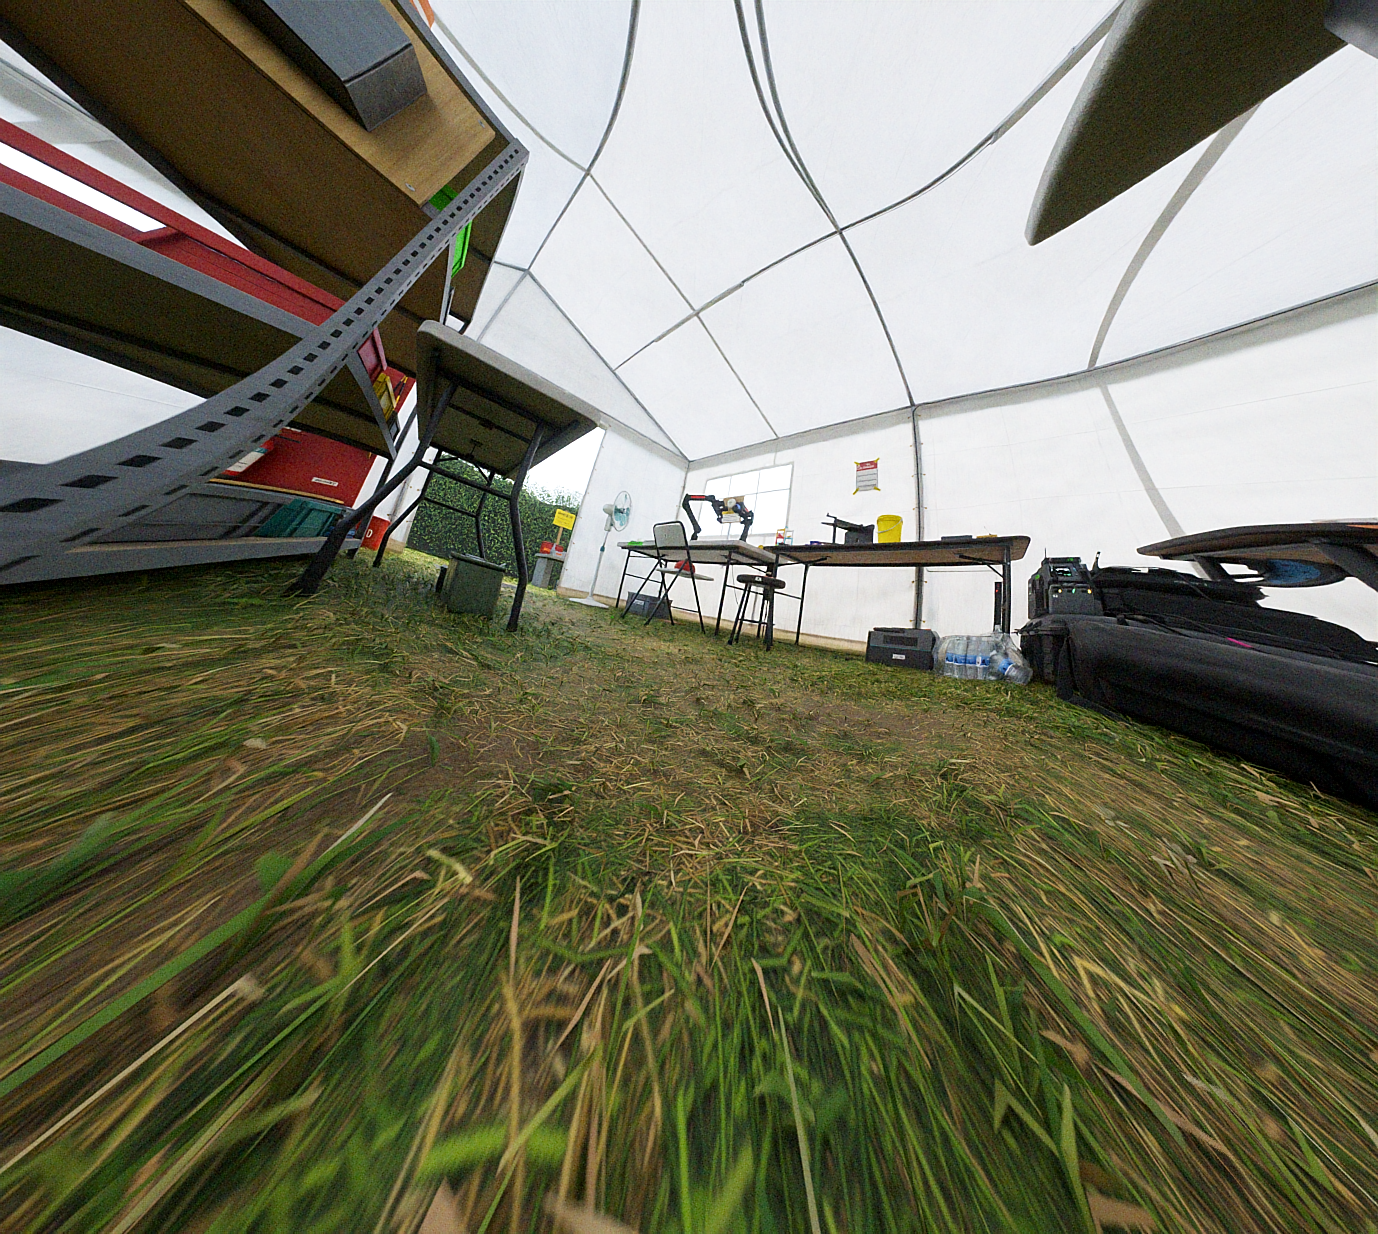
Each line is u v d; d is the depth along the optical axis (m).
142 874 0.160
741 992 0.123
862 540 2.372
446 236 0.656
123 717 0.251
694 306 2.862
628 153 1.868
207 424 0.434
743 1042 0.115
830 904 0.146
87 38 0.617
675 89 1.543
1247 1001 0.202
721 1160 0.104
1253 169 1.240
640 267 2.688
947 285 1.836
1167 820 0.334
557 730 0.354
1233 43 0.216
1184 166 1.242
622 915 0.136
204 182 0.752
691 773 0.323
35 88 1.612
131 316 0.612
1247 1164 0.150
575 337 3.546
